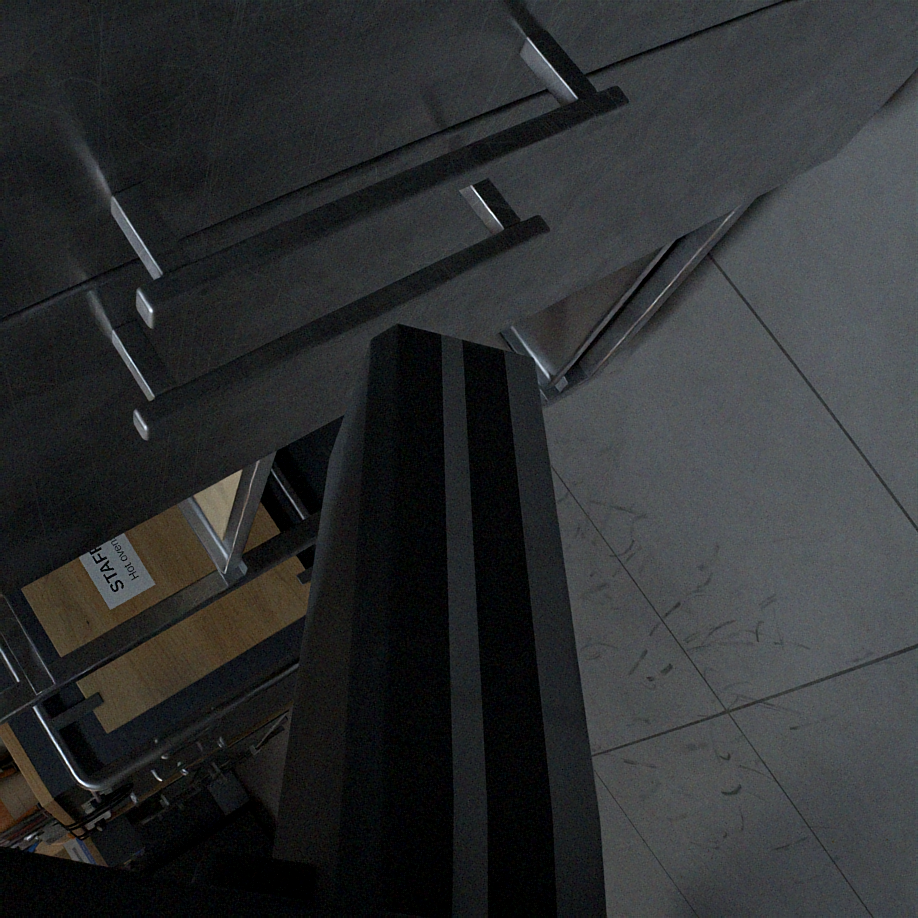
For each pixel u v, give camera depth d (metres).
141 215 0.309
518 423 0.092
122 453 0.497
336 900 0.056
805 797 1.625
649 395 1.482
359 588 0.074
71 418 0.428
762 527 1.416
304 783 0.076
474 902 0.057
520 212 0.541
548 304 0.737
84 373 0.401
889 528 1.225
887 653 1.324
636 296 1.170
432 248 0.511
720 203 0.782
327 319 0.407
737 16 0.480
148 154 0.304
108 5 0.240
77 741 1.965
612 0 0.393
